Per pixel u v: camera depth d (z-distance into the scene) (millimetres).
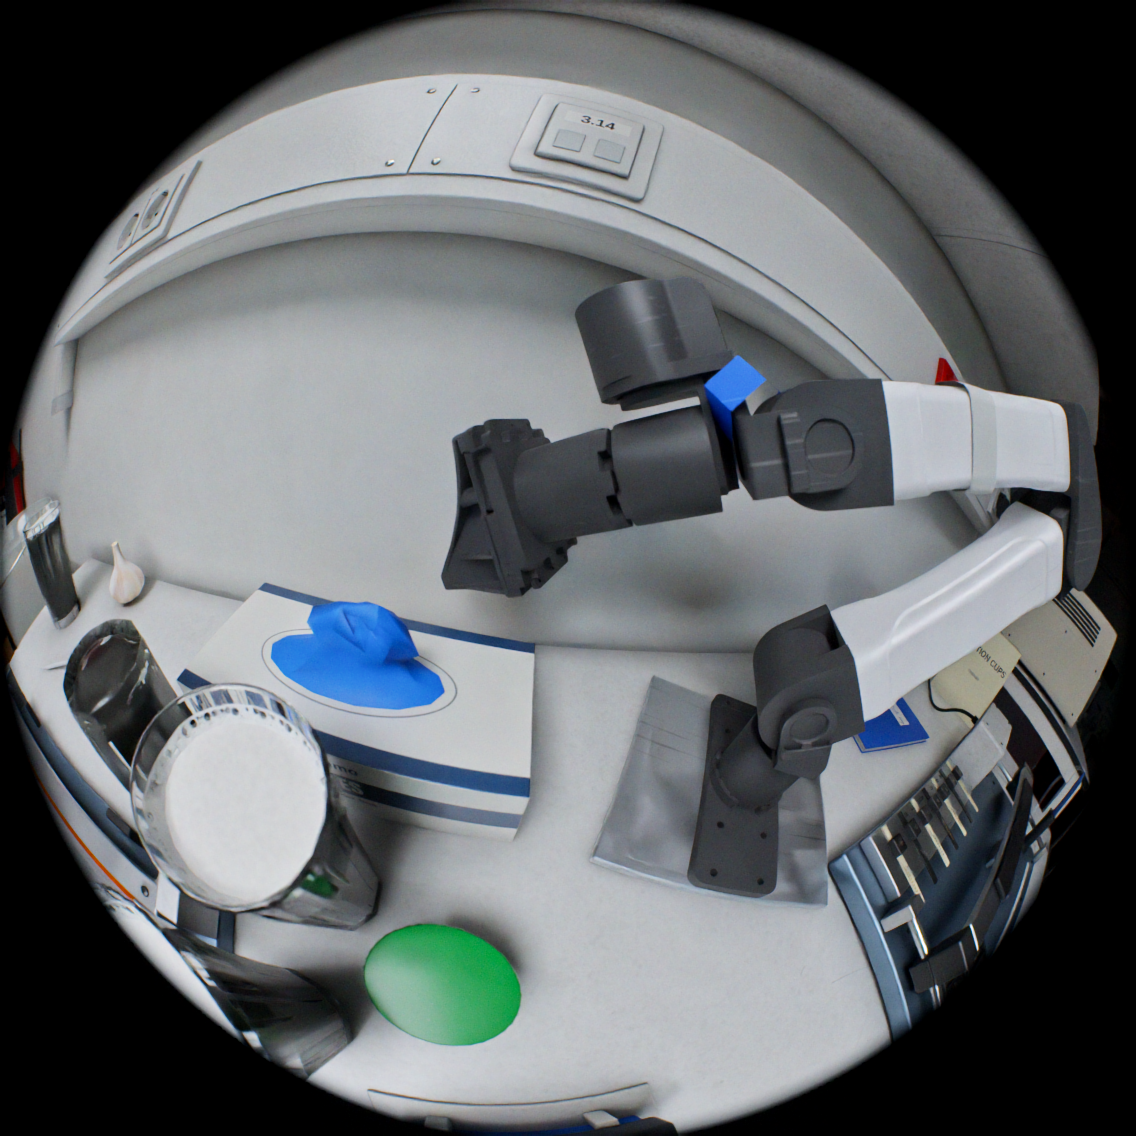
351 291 181
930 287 198
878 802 226
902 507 378
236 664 150
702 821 200
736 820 201
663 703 316
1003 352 206
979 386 283
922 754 286
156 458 182
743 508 333
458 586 257
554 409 261
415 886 139
